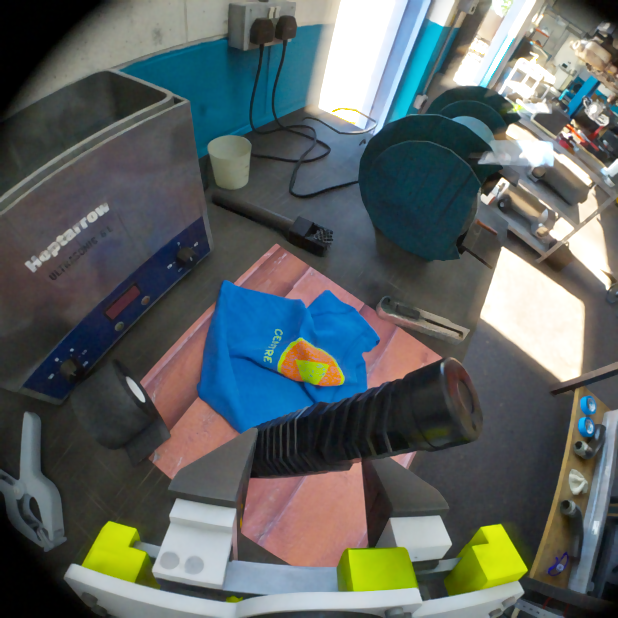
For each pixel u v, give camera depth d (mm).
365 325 446
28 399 278
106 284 272
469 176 307
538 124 1443
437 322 472
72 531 232
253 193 529
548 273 2143
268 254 474
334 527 321
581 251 2515
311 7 496
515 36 3459
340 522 325
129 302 319
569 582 904
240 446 125
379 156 351
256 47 435
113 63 279
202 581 64
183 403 343
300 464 124
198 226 364
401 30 1219
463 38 1361
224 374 339
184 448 320
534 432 1456
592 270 2423
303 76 671
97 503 258
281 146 616
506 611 898
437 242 405
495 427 1415
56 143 233
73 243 206
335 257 505
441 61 1496
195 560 70
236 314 410
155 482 292
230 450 120
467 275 569
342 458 113
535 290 1991
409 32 1209
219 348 353
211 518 82
